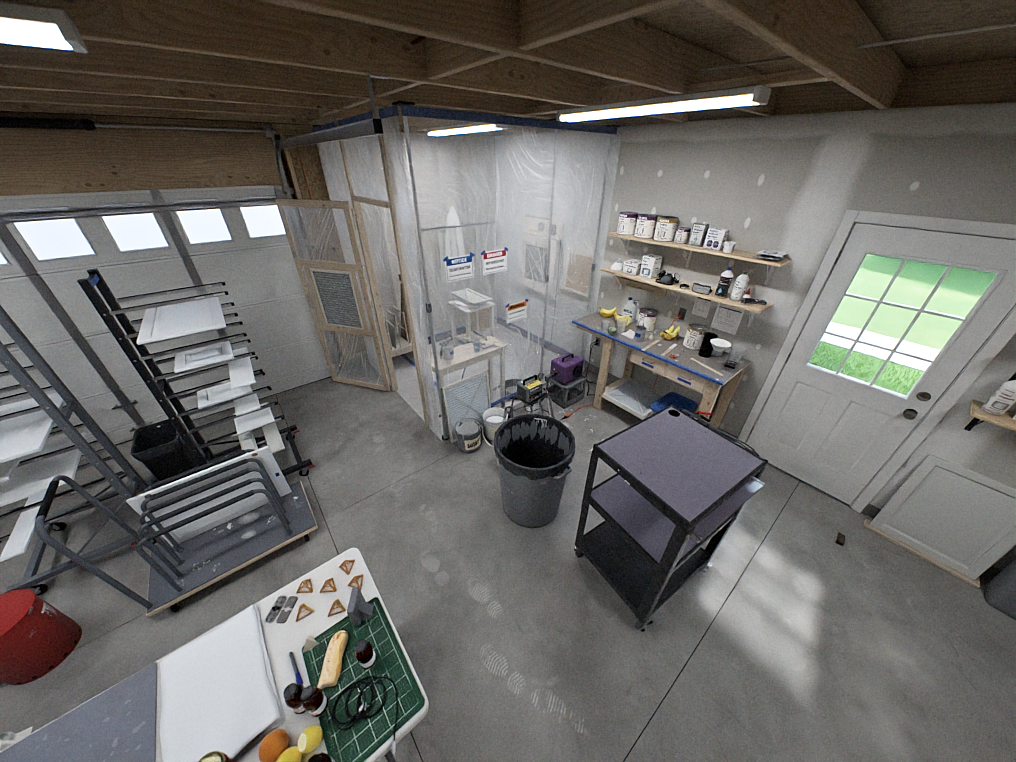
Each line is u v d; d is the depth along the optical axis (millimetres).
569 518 2611
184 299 2081
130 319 2938
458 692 1740
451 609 2070
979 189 1768
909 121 1869
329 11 778
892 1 1105
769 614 2051
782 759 1538
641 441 1823
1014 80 1606
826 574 2254
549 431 2607
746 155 2483
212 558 2177
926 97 1821
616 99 2175
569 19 915
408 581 2207
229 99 1926
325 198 3629
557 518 2611
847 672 1809
